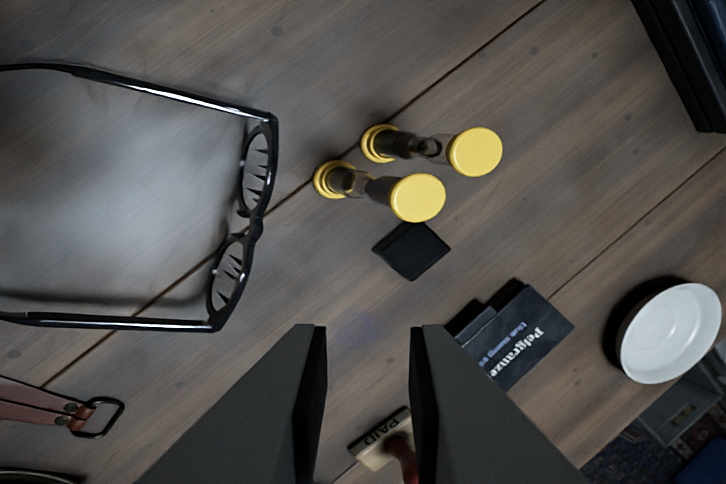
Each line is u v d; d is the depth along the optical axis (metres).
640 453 2.277
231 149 0.327
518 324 0.442
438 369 0.089
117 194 0.311
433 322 0.431
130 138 0.304
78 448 0.351
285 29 0.317
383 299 0.405
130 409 0.357
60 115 0.287
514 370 0.458
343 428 0.431
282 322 0.379
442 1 0.348
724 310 0.580
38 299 0.313
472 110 0.382
